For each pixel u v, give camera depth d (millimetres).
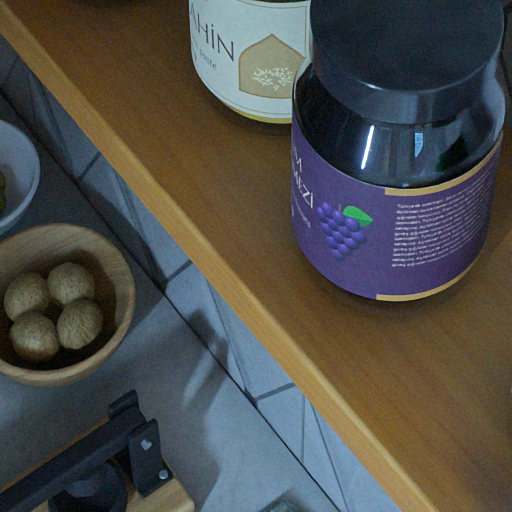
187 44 637
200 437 1006
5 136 1133
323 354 541
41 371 984
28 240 1058
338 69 477
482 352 541
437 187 496
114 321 1040
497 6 492
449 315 551
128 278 1029
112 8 651
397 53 480
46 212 1124
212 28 573
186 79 625
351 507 954
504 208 581
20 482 902
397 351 542
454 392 531
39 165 1105
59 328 1017
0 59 1164
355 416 527
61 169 1151
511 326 548
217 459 996
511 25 579
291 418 974
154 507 952
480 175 506
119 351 1048
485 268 564
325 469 963
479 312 552
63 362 1035
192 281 1018
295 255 569
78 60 632
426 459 515
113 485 953
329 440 935
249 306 562
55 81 636
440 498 506
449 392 531
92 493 922
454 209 509
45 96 1110
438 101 474
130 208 1060
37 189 1138
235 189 588
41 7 652
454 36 484
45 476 904
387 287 532
